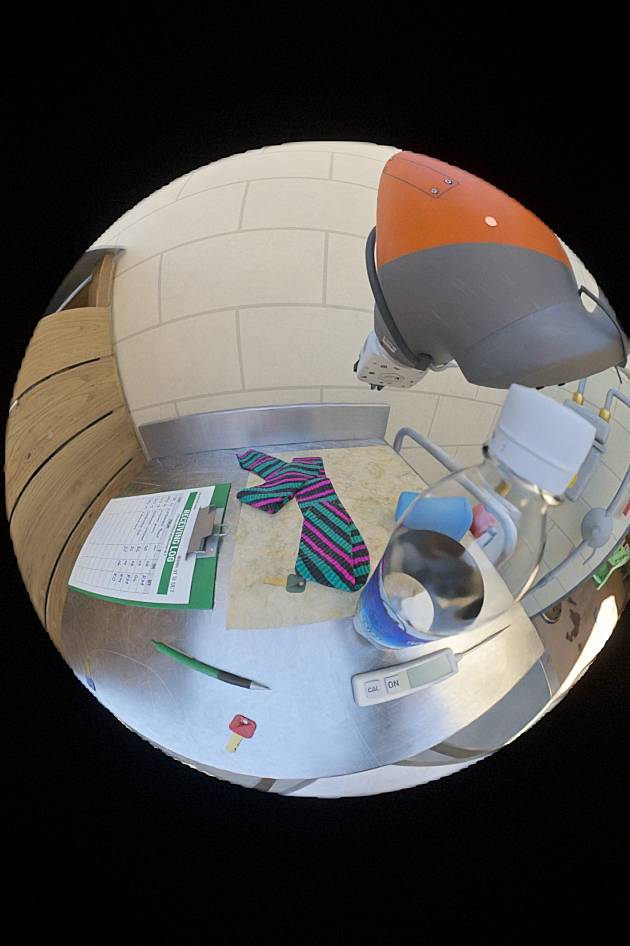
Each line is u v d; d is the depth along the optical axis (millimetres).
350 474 370
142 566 164
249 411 402
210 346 338
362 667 118
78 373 142
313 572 184
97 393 214
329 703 89
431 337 95
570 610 438
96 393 211
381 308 99
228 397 418
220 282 258
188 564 185
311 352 403
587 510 349
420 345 119
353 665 120
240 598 167
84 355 144
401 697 89
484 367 69
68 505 141
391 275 72
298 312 342
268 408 409
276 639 137
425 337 102
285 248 243
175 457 402
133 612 115
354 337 399
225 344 345
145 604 128
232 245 208
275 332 359
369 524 266
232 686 90
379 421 491
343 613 163
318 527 248
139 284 177
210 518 235
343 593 182
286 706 84
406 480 360
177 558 188
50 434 95
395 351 151
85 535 173
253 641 132
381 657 125
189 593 156
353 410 457
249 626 144
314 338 385
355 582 189
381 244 61
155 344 287
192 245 174
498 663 88
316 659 124
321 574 183
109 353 221
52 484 103
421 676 96
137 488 292
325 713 80
